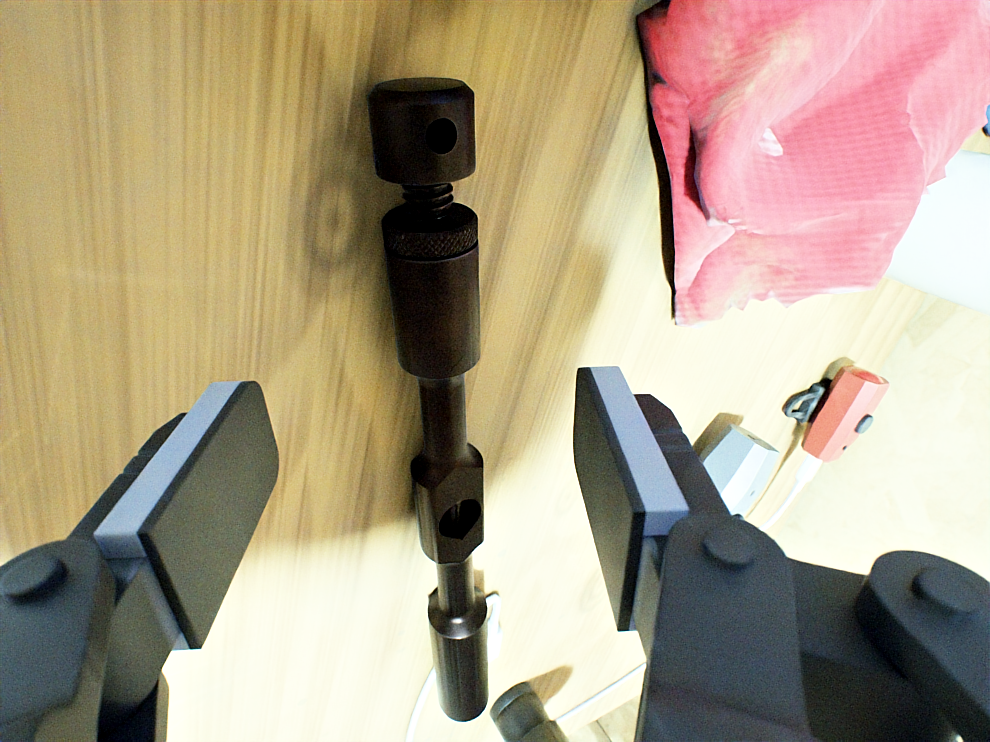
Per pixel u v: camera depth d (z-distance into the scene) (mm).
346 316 157
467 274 142
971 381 380
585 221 187
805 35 155
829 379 371
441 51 135
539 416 226
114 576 64
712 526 61
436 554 201
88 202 113
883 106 180
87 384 130
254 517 93
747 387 313
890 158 177
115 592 61
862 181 179
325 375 163
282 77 120
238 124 120
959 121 188
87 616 53
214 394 90
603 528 81
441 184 132
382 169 127
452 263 137
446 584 219
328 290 150
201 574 75
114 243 119
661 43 156
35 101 102
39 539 142
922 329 402
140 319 129
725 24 159
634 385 252
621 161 182
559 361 216
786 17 156
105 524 65
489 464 225
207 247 129
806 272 207
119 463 144
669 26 152
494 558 262
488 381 201
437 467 182
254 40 114
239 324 142
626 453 74
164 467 74
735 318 269
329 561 203
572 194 178
